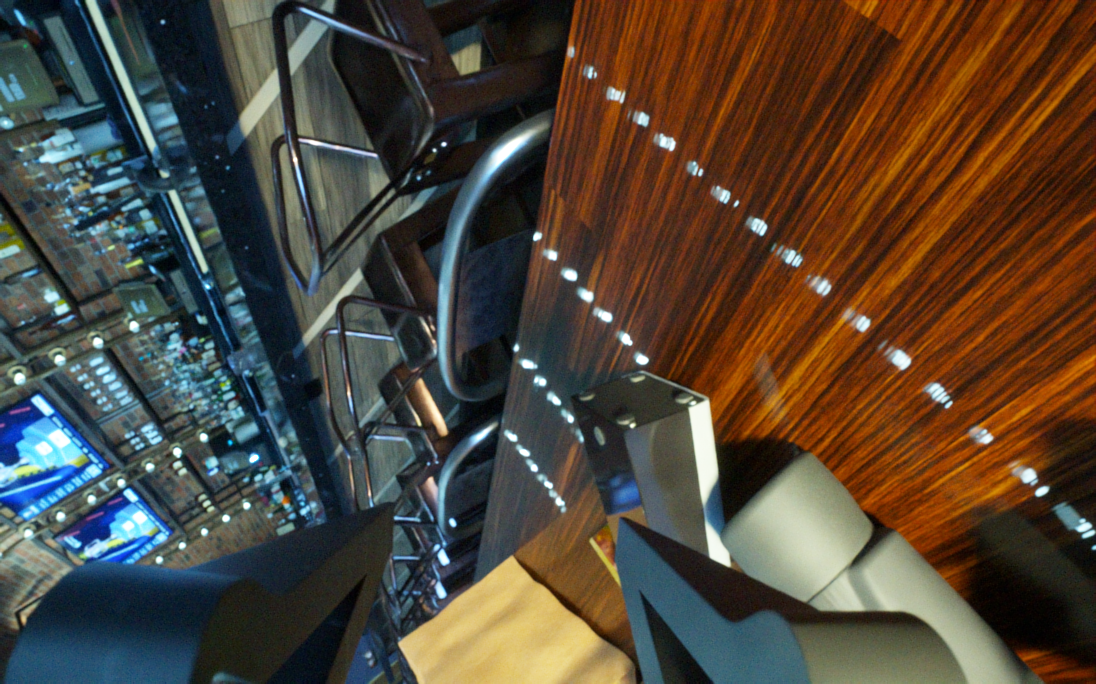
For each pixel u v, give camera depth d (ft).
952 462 1.166
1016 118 0.865
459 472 11.722
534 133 1.931
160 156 6.928
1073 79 0.799
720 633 0.295
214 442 23.525
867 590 1.198
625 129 1.498
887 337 1.166
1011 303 0.969
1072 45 0.786
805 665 0.228
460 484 3.967
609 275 1.803
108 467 20.080
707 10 1.184
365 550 0.398
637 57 1.373
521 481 3.181
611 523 1.855
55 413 17.300
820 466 1.350
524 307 2.329
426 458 7.215
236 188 4.751
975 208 0.954
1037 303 0.940
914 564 1.210
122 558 23.549
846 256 1.165
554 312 2.159
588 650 3.096
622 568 0.452
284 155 5.785
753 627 0.266
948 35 0.888
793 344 1.357
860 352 1.228
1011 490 1.096
